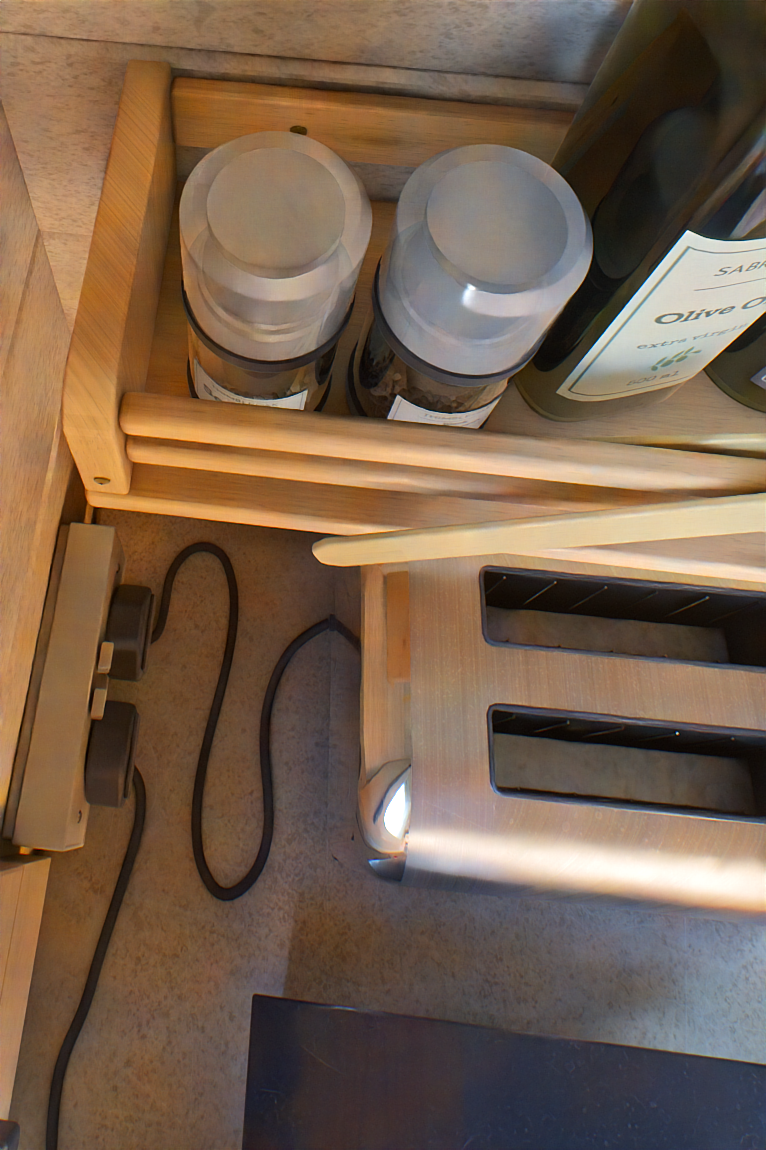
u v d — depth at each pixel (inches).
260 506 12.93
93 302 11.34
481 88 13.28
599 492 11.74
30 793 19.54
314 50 12.95
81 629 21.20
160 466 13.22
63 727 20.18
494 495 11.83
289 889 22.73
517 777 20.07
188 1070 20.99
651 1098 18.95
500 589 21.13
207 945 22.16
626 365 11.65
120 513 27.40
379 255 15.03
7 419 16.93
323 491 13.05
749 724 18.27
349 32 12.58
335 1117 18.77
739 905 17.53
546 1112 18.83
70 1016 21.46
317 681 25.12
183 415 11.12
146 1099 20.73
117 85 14.03
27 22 13.10
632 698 18.50
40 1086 20.83
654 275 9.92
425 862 17.70
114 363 10.93
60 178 16.30
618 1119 18.79
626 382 12.18
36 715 20.30
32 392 18.70
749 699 18.50
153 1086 20.84
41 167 16.08
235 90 13.38
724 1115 18.83
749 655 20.74
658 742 20.75
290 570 26.60
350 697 20.39
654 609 21.41
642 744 21.41
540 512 12.92
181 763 24.10
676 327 10.79
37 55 13.66
